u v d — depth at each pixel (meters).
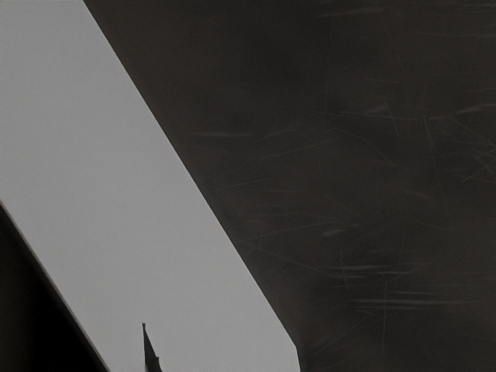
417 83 0.285
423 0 0.281
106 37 0.283
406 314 0.294
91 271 0.128
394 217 0.290
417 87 0.285
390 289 0.293
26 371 0.139
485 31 0.283
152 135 0.259
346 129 0.286
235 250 0.289
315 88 0.285
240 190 0.289
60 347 0.131
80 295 0.117
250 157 0.288
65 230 0.127
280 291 0.293
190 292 0.185
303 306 0.294
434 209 0.290
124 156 0.201
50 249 0.116
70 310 0.111
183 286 0.182
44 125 0.149
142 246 0.167
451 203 0.289
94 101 0.204
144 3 0.282
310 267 0.292
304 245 0.291
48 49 0.188
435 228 0.290
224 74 0.284
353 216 0.290
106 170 0.175
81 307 0.115
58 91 0.174
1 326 0.133
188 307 0.175
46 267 0.111
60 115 0.164
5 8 0.171
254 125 0.286
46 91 0.165
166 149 0.270
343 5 0.282
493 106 0.285
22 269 0.151
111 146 0.193
